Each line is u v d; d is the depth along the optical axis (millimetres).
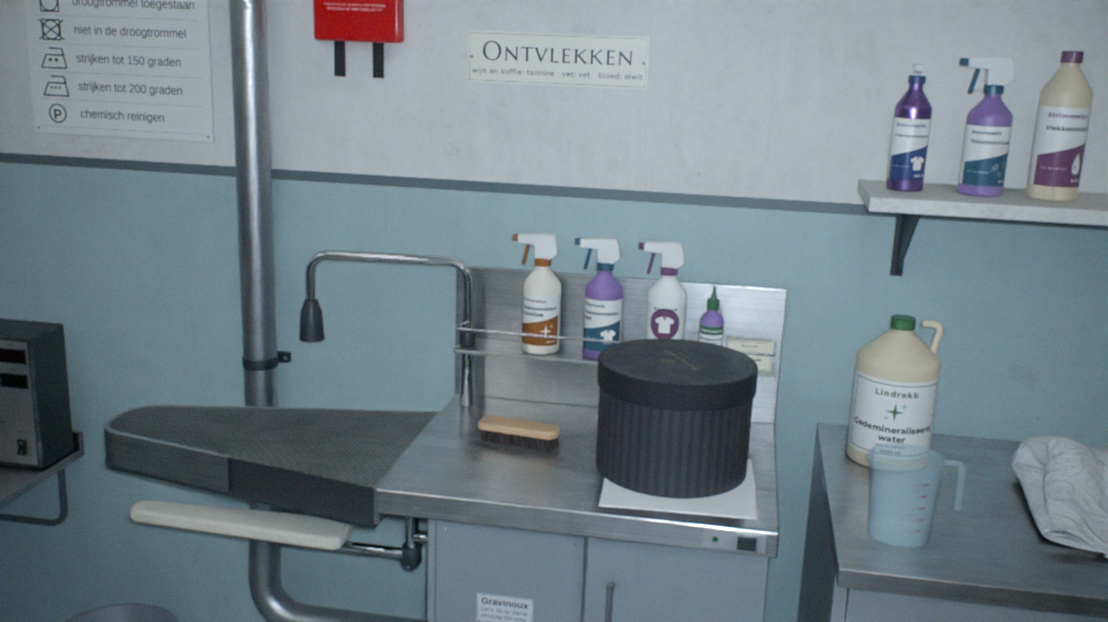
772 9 2060
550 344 2188
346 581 2533
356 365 2394
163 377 2488
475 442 2068
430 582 1919
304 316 2238
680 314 2129
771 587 2346
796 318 2195
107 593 2663
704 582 1805
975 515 1828
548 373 2283
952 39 2016
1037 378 2138
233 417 2211
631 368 1870
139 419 2125
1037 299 2102
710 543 1762
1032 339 2122
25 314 2513
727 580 1796
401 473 1915
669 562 1807
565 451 2040
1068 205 1859
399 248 2310
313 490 1994
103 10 2294
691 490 1846
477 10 2159
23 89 2376
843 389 2213
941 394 2180
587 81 2151
